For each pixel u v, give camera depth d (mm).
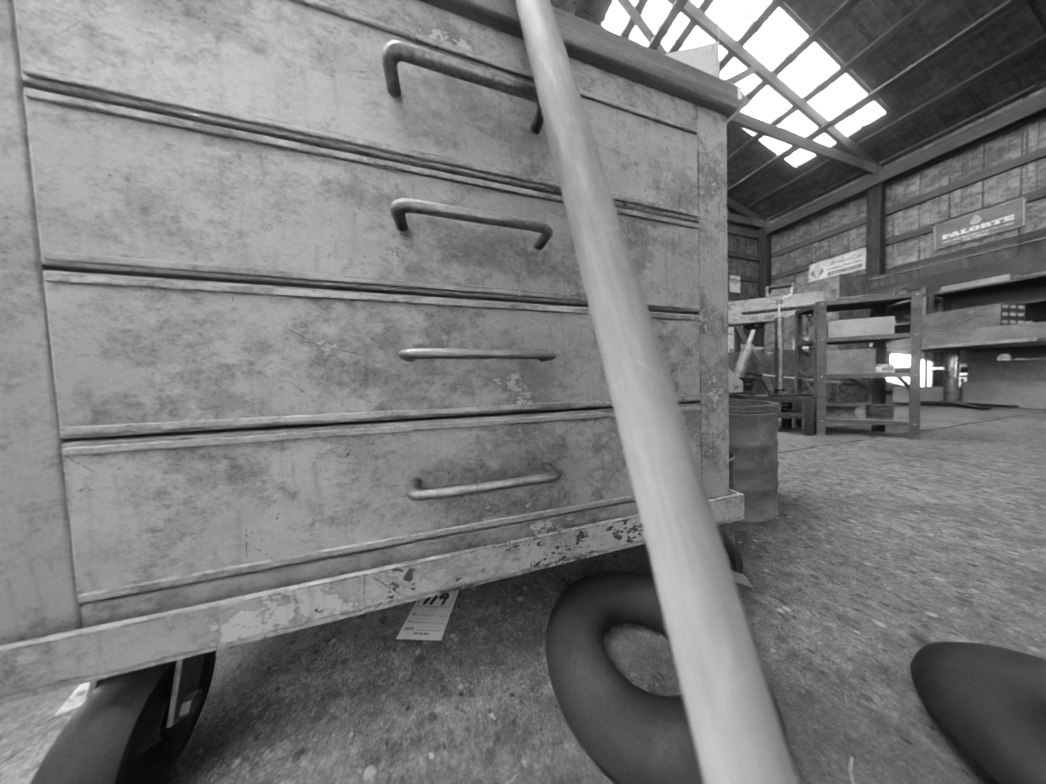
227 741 245
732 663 87
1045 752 193
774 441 599
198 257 206
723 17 2947
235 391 215
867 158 3898
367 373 243
